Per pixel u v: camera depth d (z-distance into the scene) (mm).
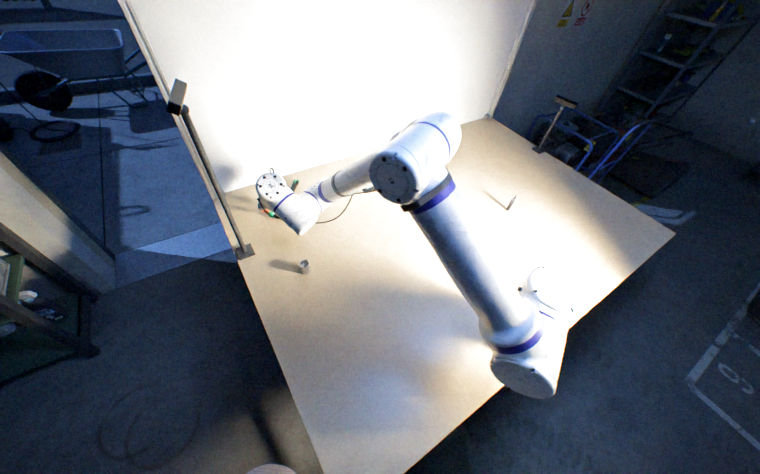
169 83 988
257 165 1375
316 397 856
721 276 2359
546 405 1616
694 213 2872
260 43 1054
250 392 1530
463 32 1511
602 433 1551
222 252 2082
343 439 796
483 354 983
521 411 1585
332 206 1381
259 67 1104
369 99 1470
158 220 2221
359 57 1294
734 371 1842
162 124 3058
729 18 2849
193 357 1616
